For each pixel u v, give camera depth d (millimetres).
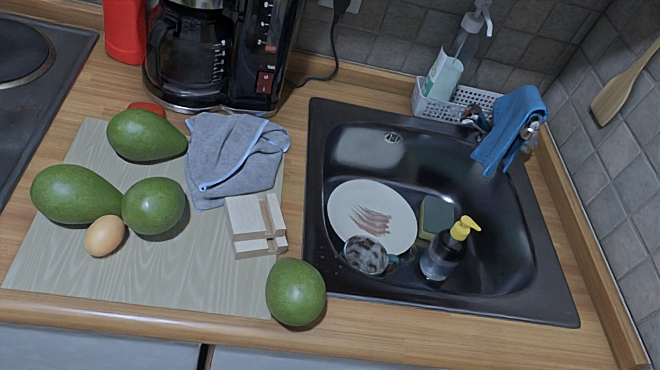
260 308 664
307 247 746
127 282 641
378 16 959
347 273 736
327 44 1005
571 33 987
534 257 855
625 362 741
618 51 896
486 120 986
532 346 737
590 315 805
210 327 634
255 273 697
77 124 792
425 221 1012
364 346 672
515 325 754
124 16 844
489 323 744
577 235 888
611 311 783
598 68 940
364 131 997
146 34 965
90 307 610
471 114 958
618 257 814
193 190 739
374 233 991
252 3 736
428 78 995
